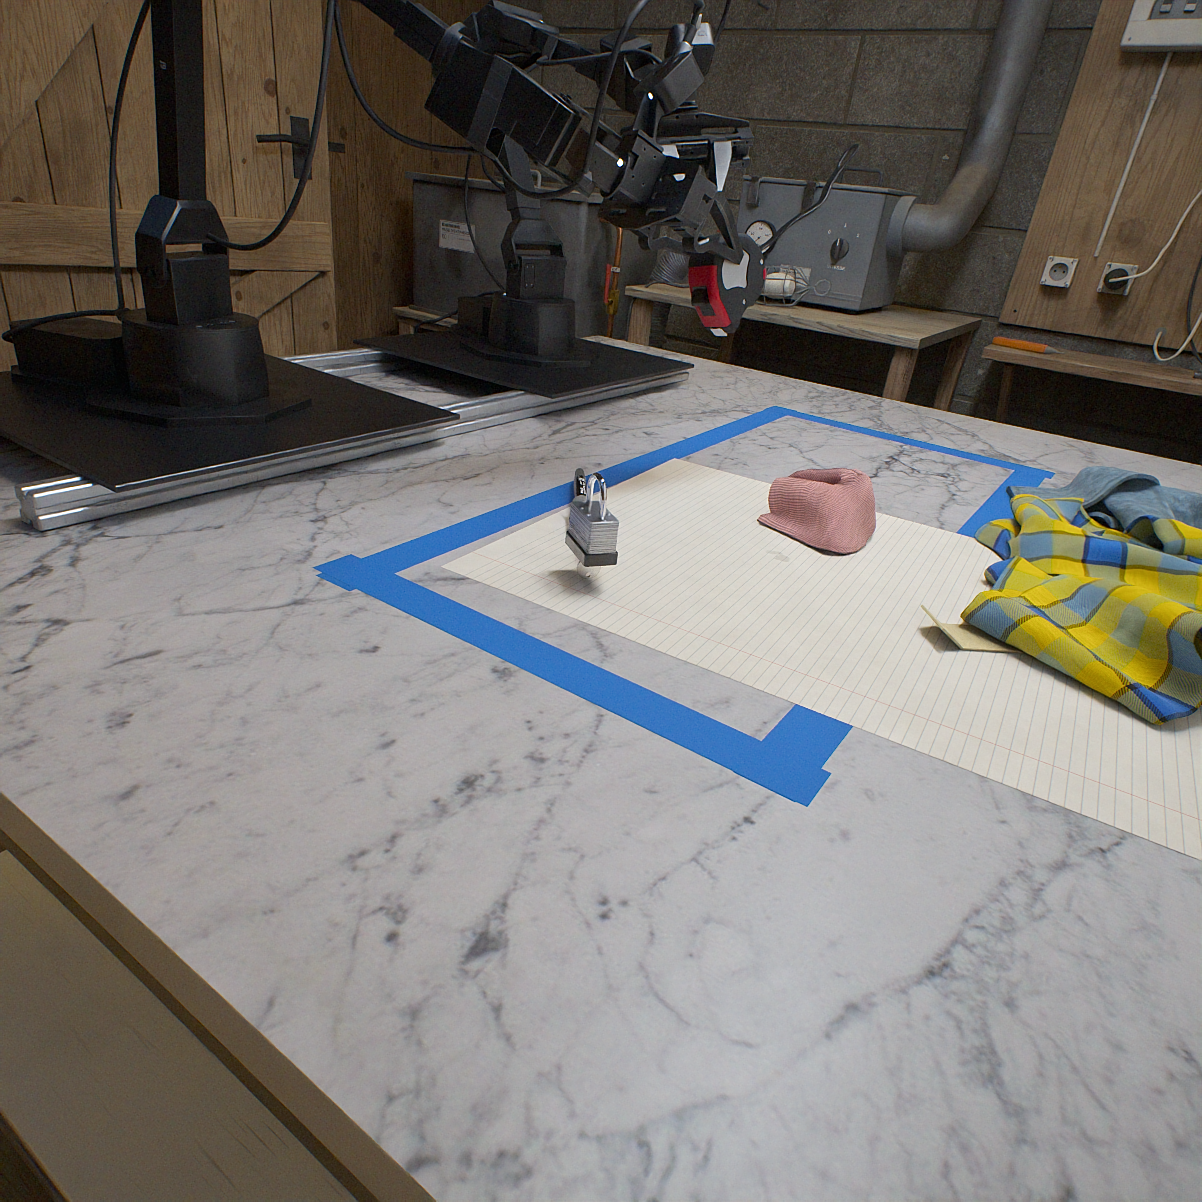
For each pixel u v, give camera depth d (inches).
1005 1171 10.97
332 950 12.85
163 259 29.78
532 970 12.89
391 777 16.56
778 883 15.06
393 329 103.84
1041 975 13.86
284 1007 11.94
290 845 14.69
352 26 86.33
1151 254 73.34
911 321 74.53
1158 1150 11.46
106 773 15.87
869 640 23.97
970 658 23.61
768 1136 11.01
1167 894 15.91
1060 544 28.76
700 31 33.97
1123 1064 12.56
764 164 89.86
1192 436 76.47
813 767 18.26
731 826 16.29
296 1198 27.09
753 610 24.95
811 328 68.87
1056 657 22.95
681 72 27.69
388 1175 10.55
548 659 21.20
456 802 16.10
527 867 14.78
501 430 39.71
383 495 30.42
